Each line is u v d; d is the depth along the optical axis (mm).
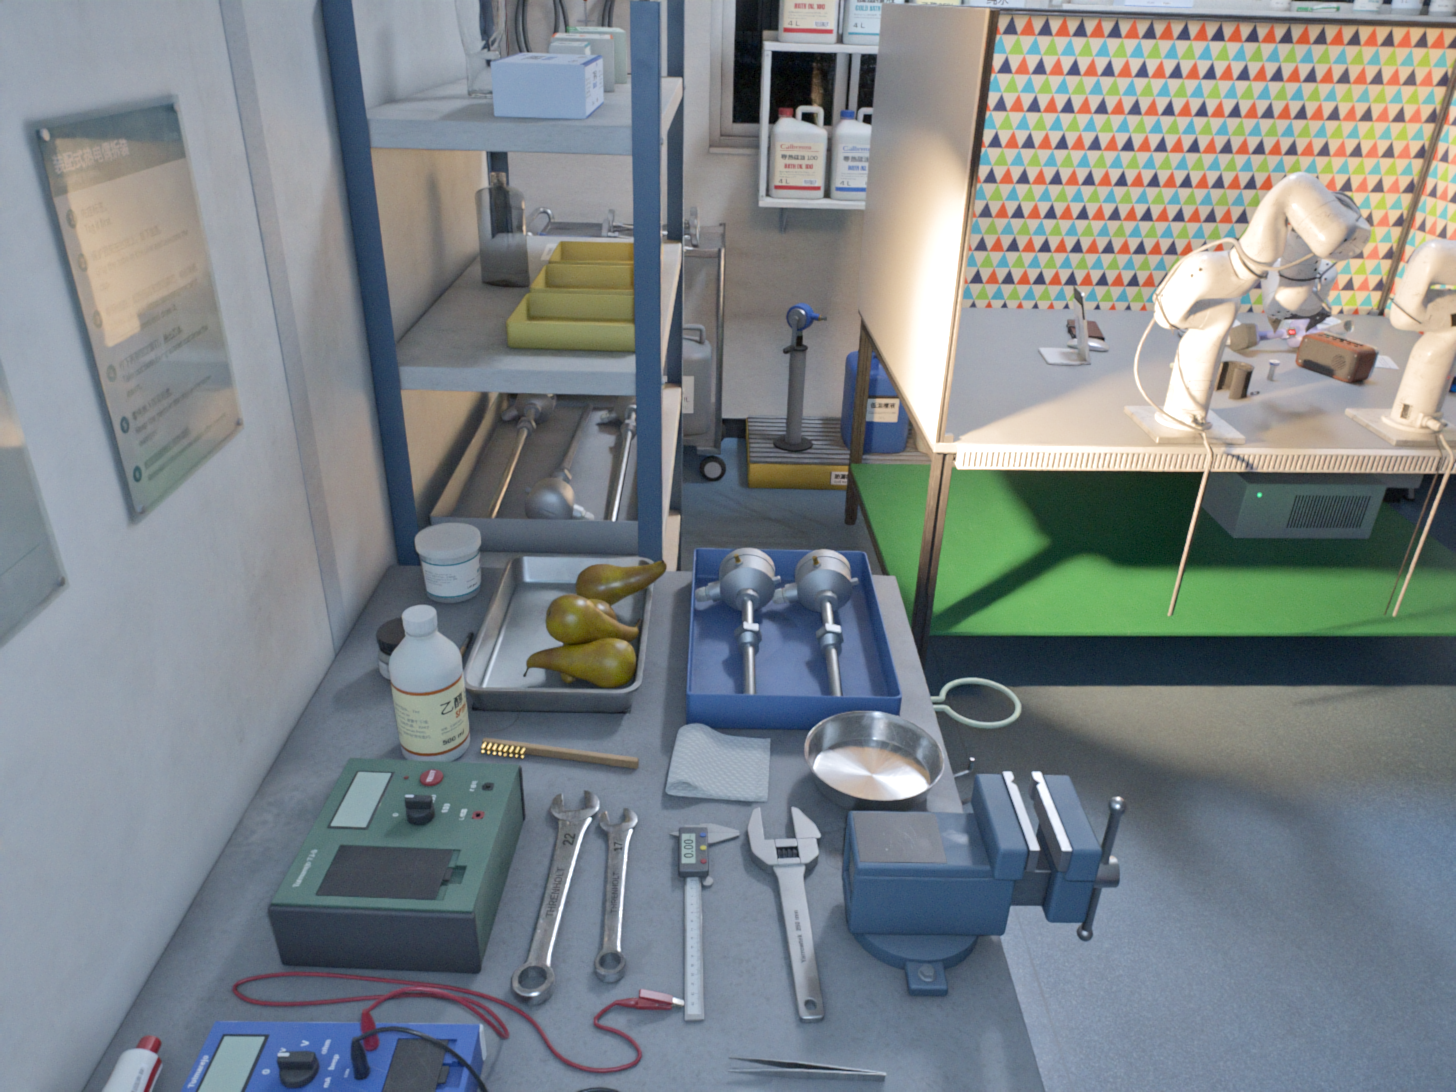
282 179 1151
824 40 3443
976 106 1992
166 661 928
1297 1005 1932
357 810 985
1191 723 2684
